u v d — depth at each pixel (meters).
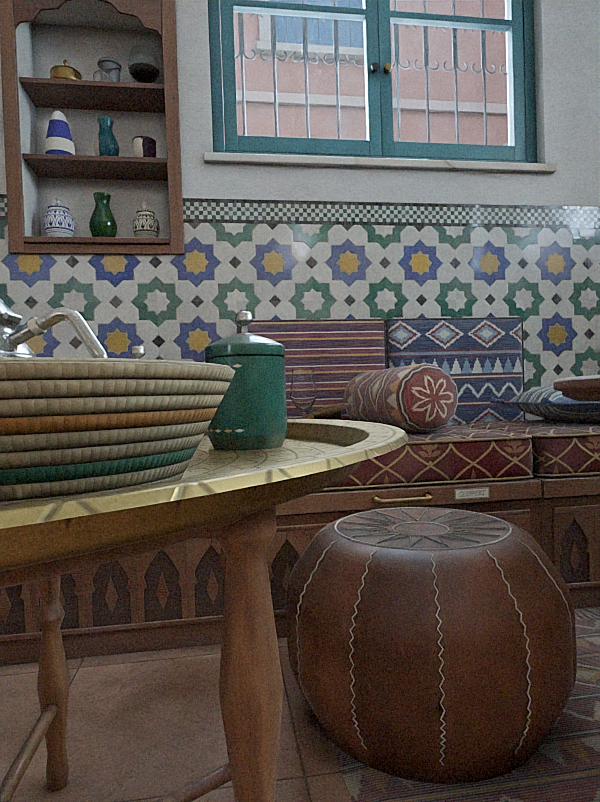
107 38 1.906
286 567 1.207
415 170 1.916
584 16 2.002
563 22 1.990
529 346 1.989
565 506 1.310
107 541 0.192
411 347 1.800
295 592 0.848
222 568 0.639
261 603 0.340
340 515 1.227
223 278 1.820
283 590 1.210
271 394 0.545
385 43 1.948
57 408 0.205
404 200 1.912
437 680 0.693
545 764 0.768
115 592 1.153
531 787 0.724
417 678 0.695
